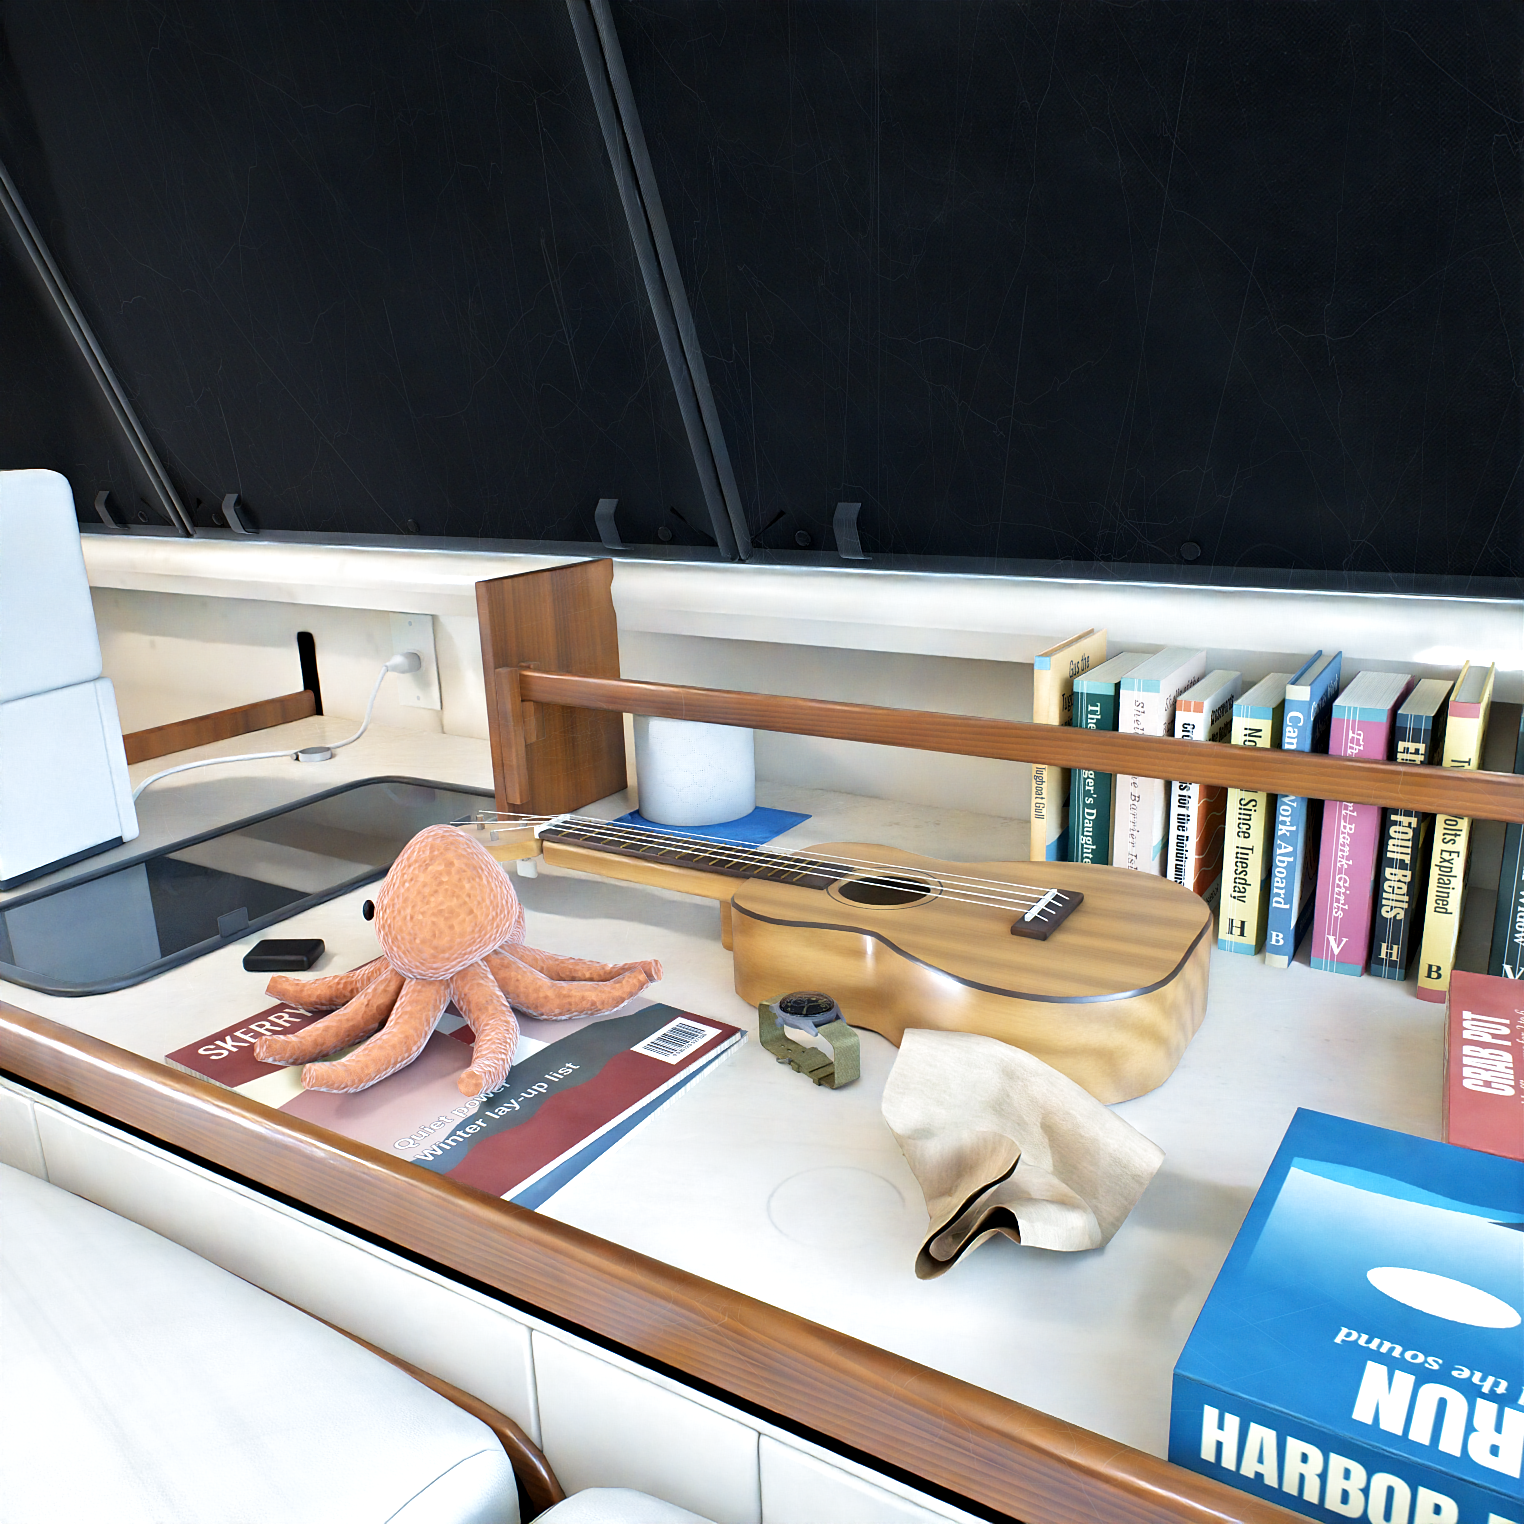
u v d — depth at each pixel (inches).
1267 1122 26.63
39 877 43.35
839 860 34.65
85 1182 30.18
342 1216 24.74
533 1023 30.92
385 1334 24.97
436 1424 21.63
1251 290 33.52
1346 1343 17.80
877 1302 21.76
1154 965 27.80
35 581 41.91
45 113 51.46
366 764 55.76
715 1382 20.27
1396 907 32.22
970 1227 23.49
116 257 54.69
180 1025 32.49
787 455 43.82
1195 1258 22.58
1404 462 34.09
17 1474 20.72
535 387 47.59
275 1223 26.11
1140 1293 21.76
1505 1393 16.83
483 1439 21.72
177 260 52.98
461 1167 25.30
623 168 40.27
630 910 38.83
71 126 51.22
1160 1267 22.38
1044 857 36.51
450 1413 22.03
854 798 48.79
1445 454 33.47
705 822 46.09
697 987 33.61
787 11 34.97
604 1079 28.34
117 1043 31.67
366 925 38.38
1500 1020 26.89
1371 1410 16.63
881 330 39.32
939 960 28.40
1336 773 30.79
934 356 39.01
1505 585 34.77
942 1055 23.81
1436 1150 22.14
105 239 54.33
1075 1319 21.21
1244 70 30.59
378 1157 24.21
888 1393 18.39
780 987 31.36
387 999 29.85
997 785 46.18
